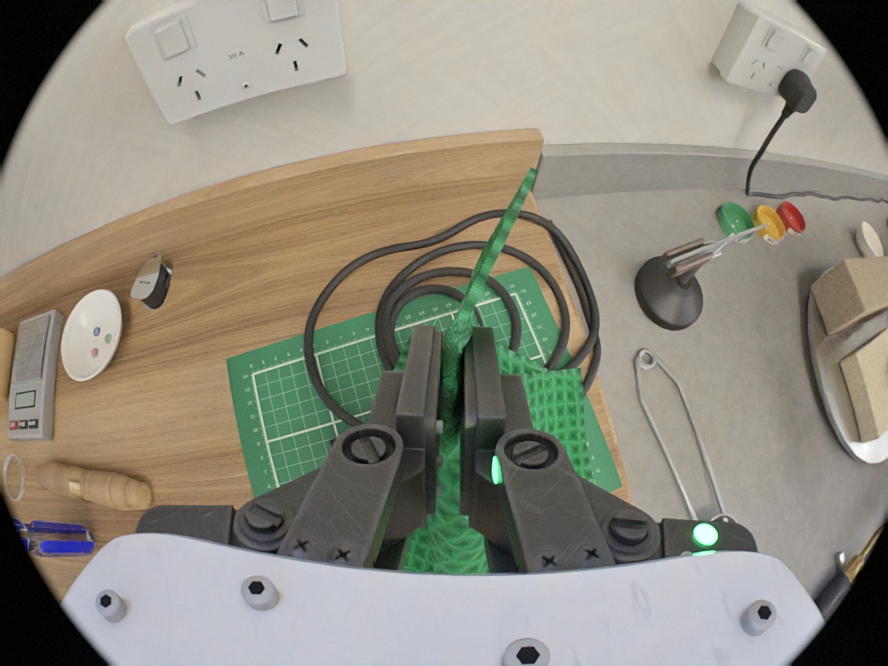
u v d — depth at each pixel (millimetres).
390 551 73
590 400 289
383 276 318
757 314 346
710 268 362
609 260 357
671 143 346
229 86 185
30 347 256
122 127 195
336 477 62
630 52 242
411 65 234
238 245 325
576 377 277
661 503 279
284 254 323
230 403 276
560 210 375
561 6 203
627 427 302
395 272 320
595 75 263
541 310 309
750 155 355
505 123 300
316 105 245
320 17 164
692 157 346
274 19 154
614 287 347
